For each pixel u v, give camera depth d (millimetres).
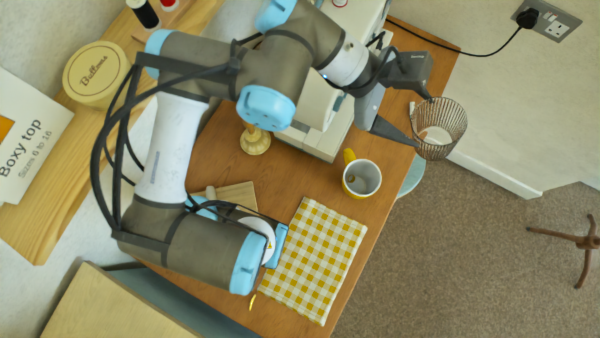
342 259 764
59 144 400
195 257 342
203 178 818
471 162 1528
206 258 342
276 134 800
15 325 525
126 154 639
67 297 595
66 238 574
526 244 1506
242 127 856
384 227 1527
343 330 1401
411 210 1549
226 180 817
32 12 338
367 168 762
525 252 1495
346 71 391
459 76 1075
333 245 774
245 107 324
